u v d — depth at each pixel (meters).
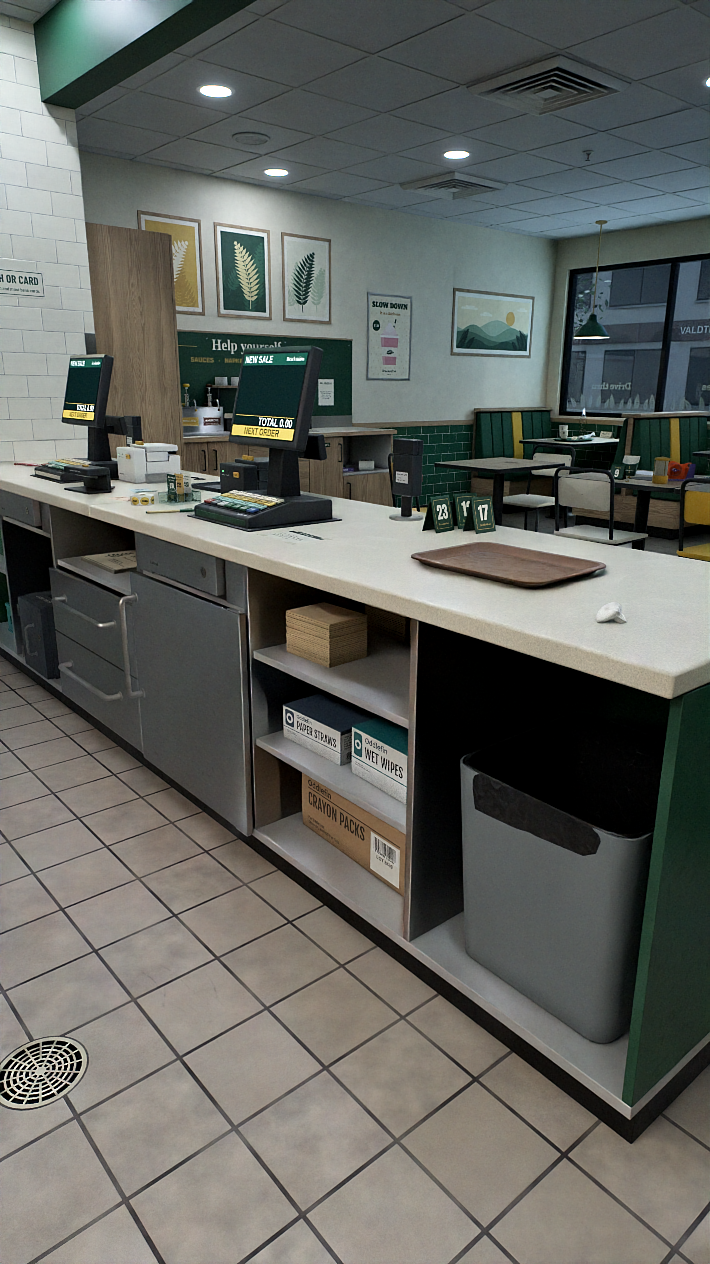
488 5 3.332
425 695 1.607
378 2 3.320
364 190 6.521
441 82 4.182
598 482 4.482
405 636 2.121
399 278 7.476
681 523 4.193
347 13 3.420
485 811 1.569
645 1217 1.330
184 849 2.343
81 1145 1.443
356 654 1.982
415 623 1.552
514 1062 1.623
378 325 7.438
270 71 4.060
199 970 1.865
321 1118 1.497
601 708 2.037
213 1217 1.322
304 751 2.047
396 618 2.133
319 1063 1.616
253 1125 1.482
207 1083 1.568
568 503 4.670
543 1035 1.513
